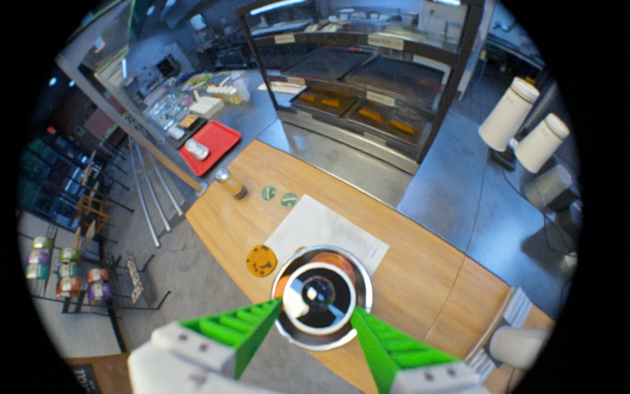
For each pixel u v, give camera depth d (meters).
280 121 0.747
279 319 0.317
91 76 2.382
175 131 0.914
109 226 2.217
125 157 3.442
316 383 0.826
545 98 0.619
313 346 0.250
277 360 0.955
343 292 0.134
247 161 0.673
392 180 0.496
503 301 0.242
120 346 1.061
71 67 0.122
